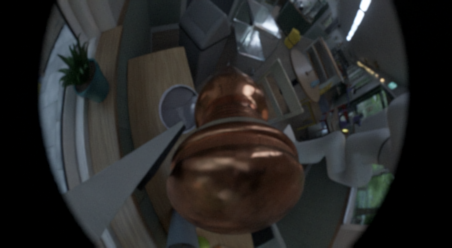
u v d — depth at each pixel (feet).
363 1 2.182
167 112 0.797
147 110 1.161
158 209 0.754
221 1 4.911
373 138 0.283
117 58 0.731
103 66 0.621
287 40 8.698
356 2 3.336
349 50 16.890
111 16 0.719
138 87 1.205
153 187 0.849
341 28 17.466
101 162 0.387
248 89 0.265
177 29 5.135
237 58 5.800
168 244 0.319
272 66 2.390
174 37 4.875
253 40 4.924
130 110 1.063
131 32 1.514
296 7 7.852
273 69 2.393
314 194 2.749
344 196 1.484
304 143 1.240
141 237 0.285
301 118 6.092
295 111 2.071
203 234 0.776
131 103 1.097
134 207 0.382
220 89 0.265
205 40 2.435
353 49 15.645
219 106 0.202
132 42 1.576
